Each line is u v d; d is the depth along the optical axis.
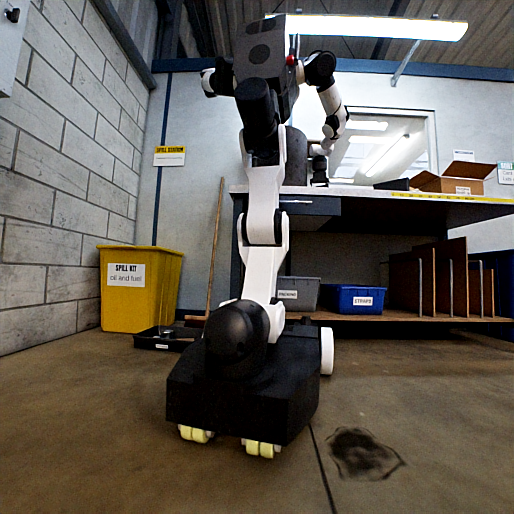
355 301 1.302
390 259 1.746
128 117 1.754
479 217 1.390
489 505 0.363
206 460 0.466
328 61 0.823
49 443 0.475
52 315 1.158
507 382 0.830
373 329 1.746
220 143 1.975
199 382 0.490
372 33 1.497
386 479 0.424
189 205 1.945
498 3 3.419
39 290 1.083
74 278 1.307
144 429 0.550
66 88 1.170
